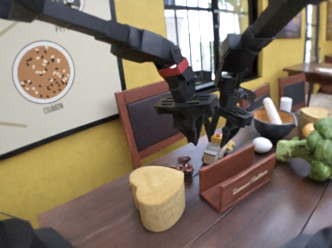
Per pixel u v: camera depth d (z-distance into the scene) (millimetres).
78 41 804
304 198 388
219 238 337
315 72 1658
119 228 377
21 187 826
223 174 452
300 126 662
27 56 694
